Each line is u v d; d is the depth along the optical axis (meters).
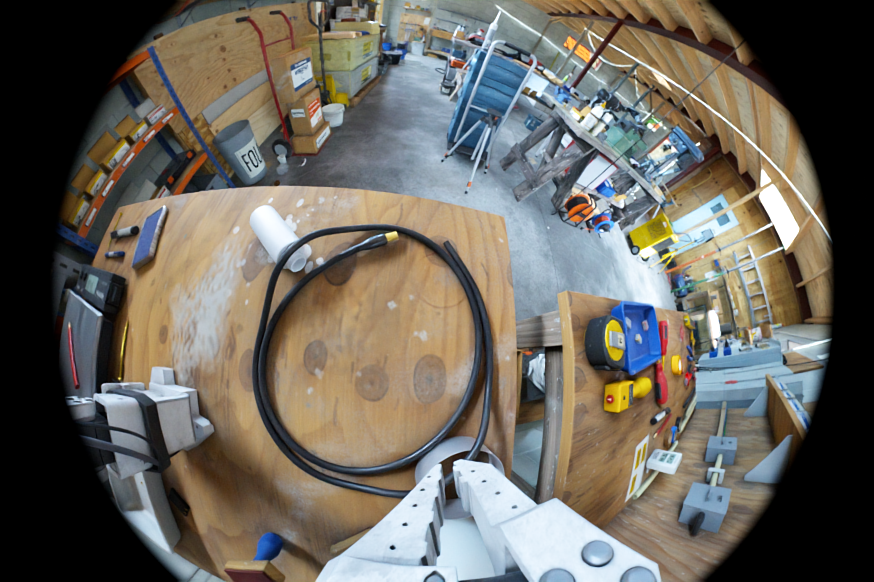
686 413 0.287
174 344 0.089
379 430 0.139
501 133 2.025
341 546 0.073
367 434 0.135
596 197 2.156
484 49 0.709
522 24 2.156
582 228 1.738
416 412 0.153
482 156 1.466
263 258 0.153
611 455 0.183
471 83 0.902
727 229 1.340
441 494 0.055
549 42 2.475
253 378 0.114
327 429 0.127
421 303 0.185
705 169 1.531
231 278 0.136
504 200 1.528
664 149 0.899
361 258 0.183
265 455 0.097
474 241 0.224
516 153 1.512
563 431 0.195
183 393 0.066
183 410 0.055
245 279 0.141
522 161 1.465
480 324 0.186
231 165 0.732
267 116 0.965
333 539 0.080
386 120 1.546
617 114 3.920
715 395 0.283
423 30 2.625
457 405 0.164
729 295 1.324
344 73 1.115
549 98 0.932
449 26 2.512
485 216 0.243
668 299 2.351
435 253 0.206
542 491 0.214
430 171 1.415
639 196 3.378
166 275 0.099
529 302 1.266
